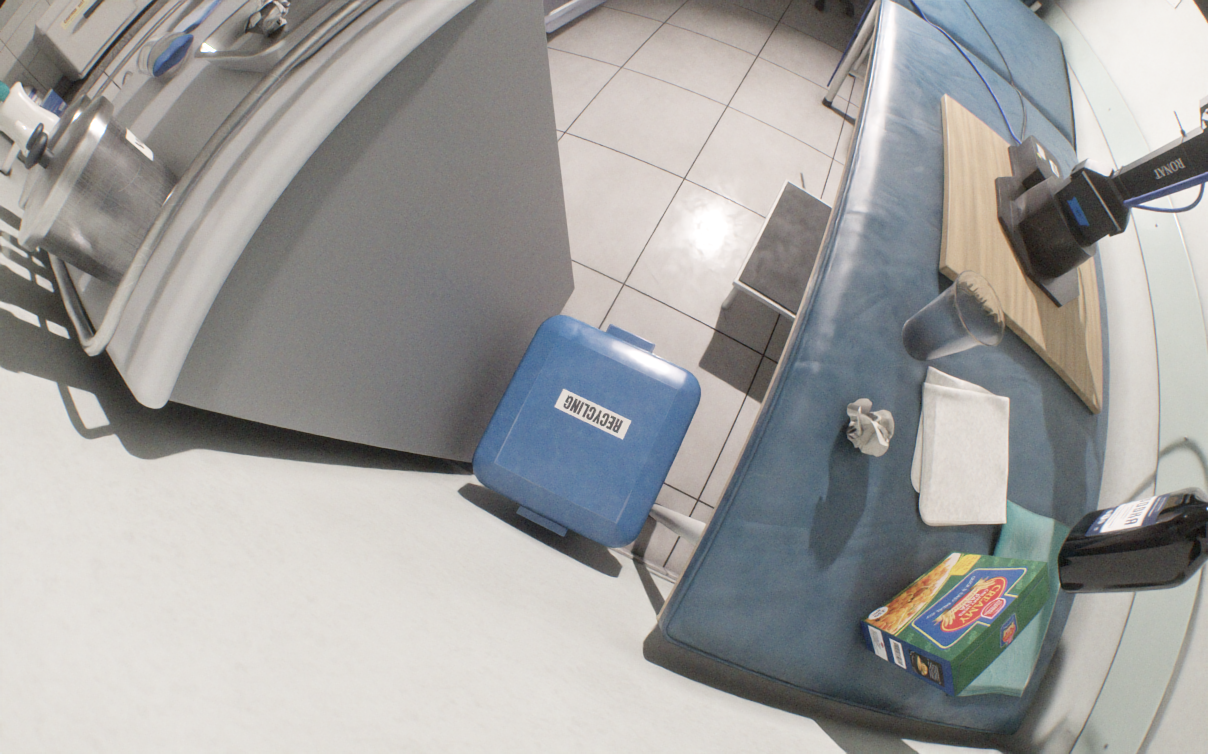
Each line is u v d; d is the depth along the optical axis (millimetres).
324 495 313
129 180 120
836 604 326
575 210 1171
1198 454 157
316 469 358
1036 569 209
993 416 353
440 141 319
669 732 218
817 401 360
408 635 197
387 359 420
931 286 386
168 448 186
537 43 345
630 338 686
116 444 139
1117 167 350
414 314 430
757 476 354
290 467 317
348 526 288
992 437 349
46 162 64
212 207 160
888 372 366
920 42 490
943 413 354
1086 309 371
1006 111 472
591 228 1160
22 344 94
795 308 939
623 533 617
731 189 1190
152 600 88
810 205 995
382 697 137
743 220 1170
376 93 225
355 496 361
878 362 368
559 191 618
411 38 195
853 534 338
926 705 301
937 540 336
